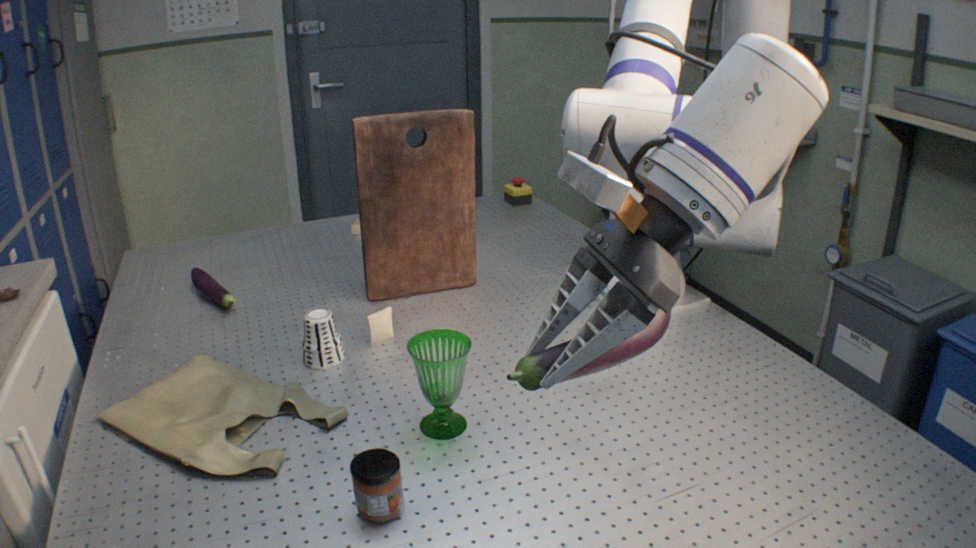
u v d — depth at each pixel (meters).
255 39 2.524
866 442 0.889
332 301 1.404
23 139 1.489
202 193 2.679
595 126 0.654
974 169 1.598
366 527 0.787
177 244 1.764
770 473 0.849
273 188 2.791
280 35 2.556
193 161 2.615
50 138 1.741
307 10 2.587
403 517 0.805
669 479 0.855
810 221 2.308
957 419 1.407
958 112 1.412
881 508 0.755
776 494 0.808
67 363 1.226
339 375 1.130
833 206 2.185
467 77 2.953
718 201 0.500
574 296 0.589
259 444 0.942
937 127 1.470
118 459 0.892
